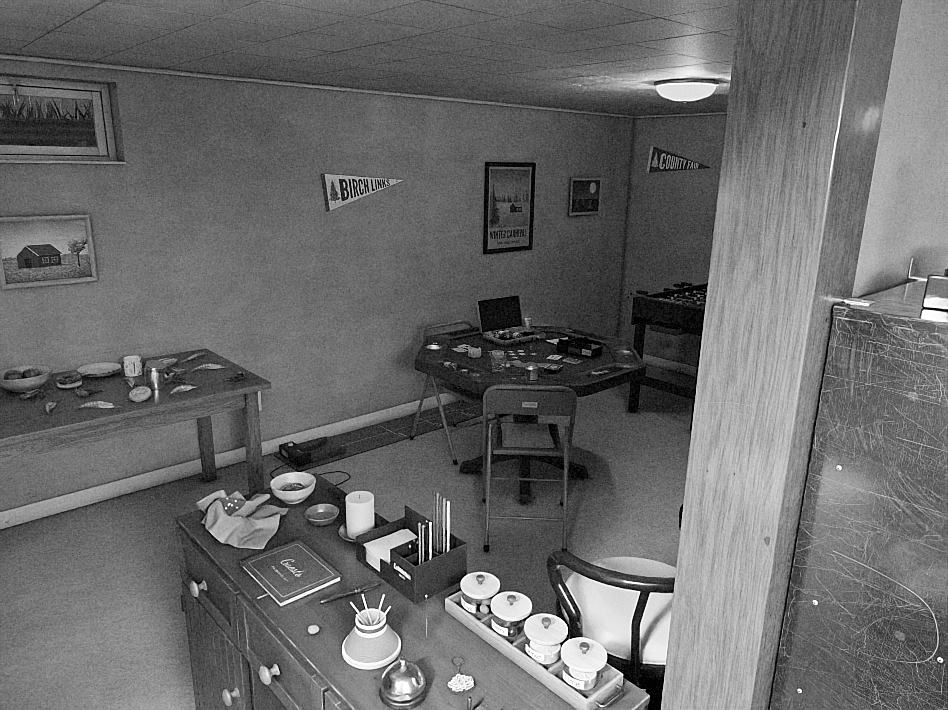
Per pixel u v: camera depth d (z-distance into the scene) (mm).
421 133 4521
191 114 3537
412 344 4853
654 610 1529
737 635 1049
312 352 4320
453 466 4121
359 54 2833
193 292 3739
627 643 1442
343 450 4253
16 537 3277
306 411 4383
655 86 3625
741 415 982
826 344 945
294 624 1383
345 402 4572
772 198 897
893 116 972
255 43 2610
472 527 3433
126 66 3277
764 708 1102
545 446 3329
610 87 3876
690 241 5790
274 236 3985
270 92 3789
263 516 1788
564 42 2485
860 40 810
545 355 3756
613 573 1359
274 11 2045
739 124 913
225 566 1576
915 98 1015
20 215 3136
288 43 2599
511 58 2879
